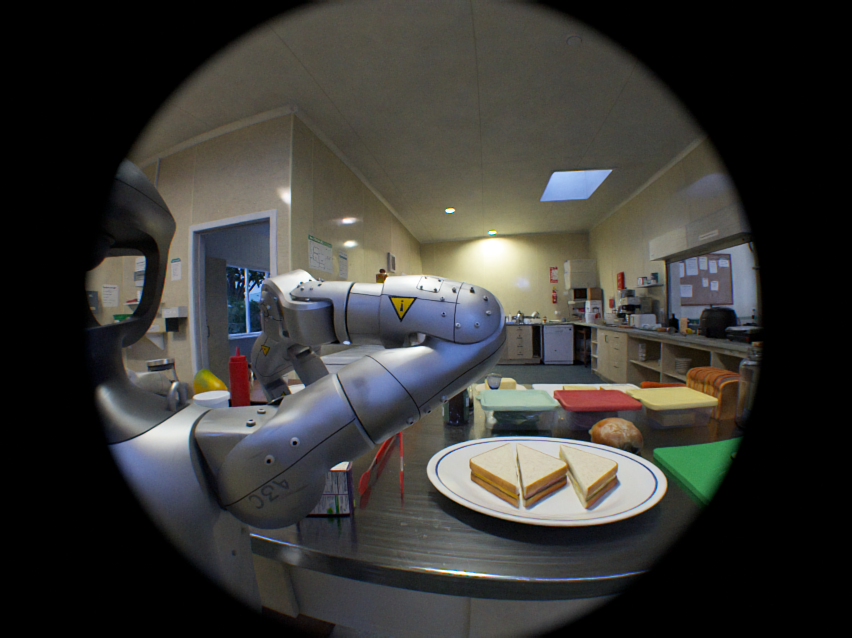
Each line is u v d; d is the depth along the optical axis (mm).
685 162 2915
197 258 2592
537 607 309
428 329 233
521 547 330
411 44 1740
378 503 434
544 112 2475
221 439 174
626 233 4689
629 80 1926
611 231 5291
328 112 2419
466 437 671
